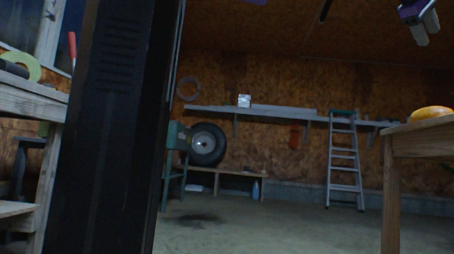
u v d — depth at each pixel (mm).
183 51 4905
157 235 1815
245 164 4592
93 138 296
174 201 3193
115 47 311
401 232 2700
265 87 4751
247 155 4610
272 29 3942
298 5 3285
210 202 3389
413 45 3983
